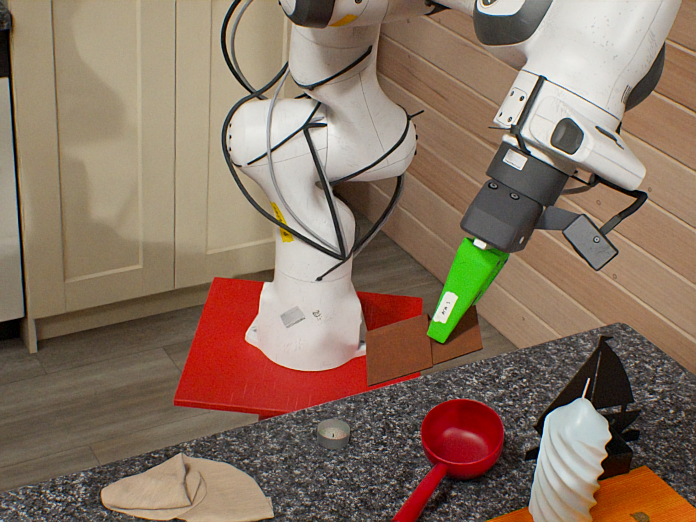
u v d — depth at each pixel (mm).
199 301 3350
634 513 1333
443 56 3326
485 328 3360
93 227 2997
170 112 2946
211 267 3227
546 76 926
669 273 2712
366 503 1320
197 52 2907
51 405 2913
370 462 1381
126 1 2764
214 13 2889
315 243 1664
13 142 2835
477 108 3232
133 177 2987
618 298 2879
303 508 1306
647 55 926
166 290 3188
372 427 1438
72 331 3186
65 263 3004
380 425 1443
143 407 2933
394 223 3726
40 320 3121
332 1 1317
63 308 3054
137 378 3034
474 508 1326
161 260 3135
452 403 1391
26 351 3100
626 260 2829
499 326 3335
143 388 3000
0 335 3117
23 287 3023
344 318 1755
